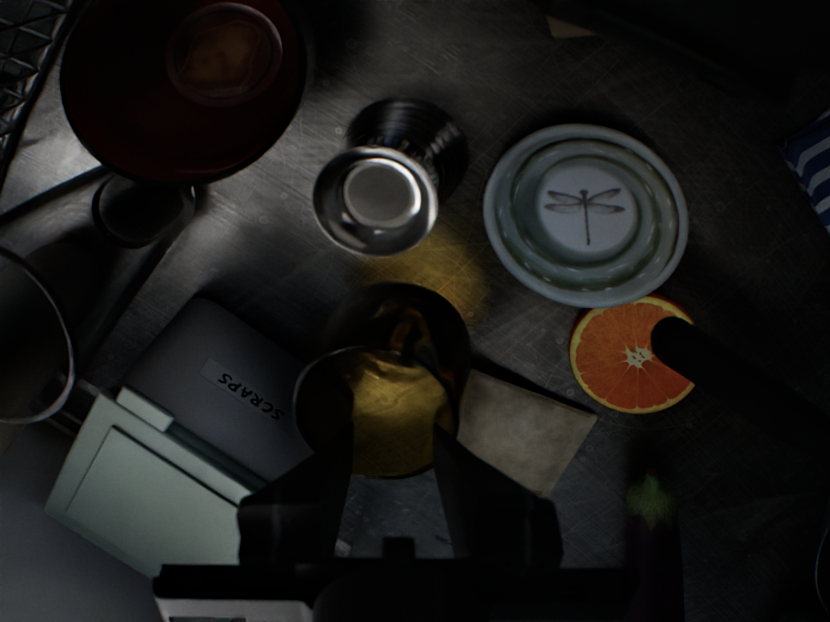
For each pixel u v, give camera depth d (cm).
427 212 23.6
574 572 24.3
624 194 26.2
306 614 23.5
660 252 27.3
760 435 35.4
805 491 37.4
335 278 34.1
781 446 35.5
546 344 34.7
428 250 31.9
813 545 40.6
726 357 24.7
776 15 5.6
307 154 28.6
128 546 36.1
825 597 38.7
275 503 22.6
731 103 21.3
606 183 26.0
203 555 35.4
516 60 22.8
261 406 34.4
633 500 37.7
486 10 21.0
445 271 32.6
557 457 39.6
